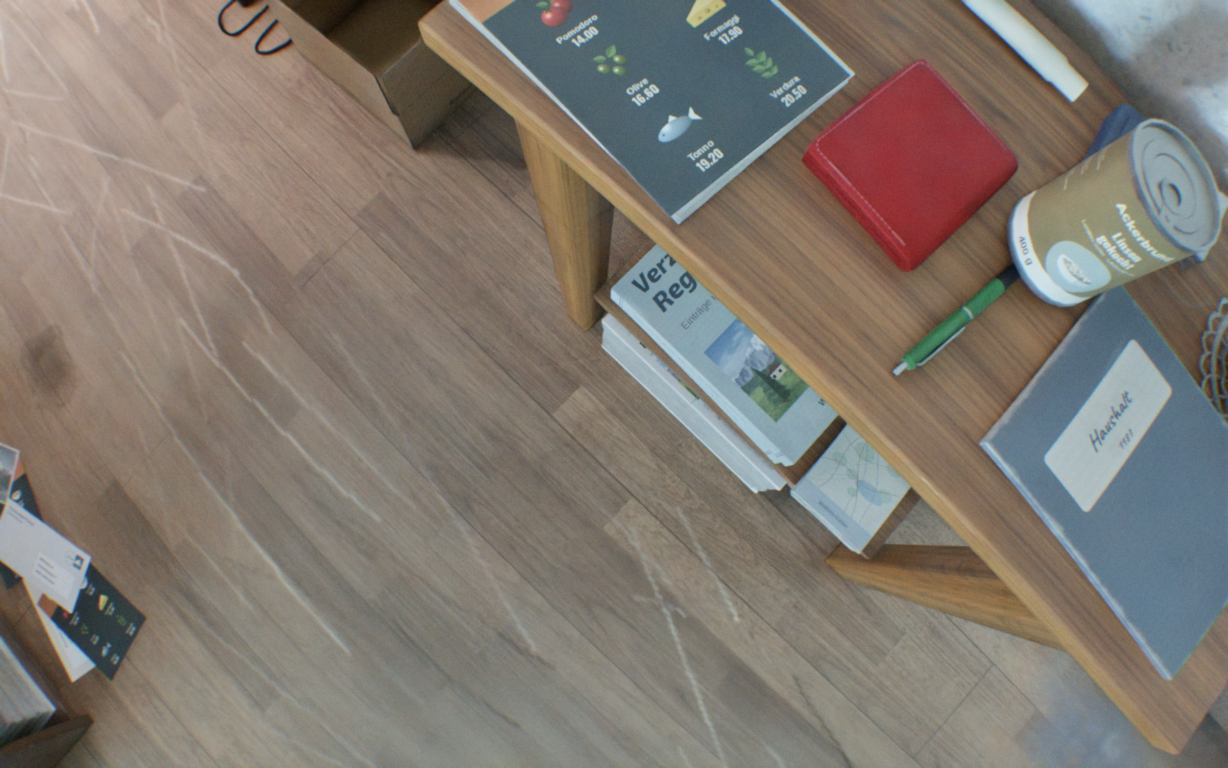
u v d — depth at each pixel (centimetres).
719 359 90.5
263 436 119.2
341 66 111.4
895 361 41.7
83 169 127.0
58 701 107.1
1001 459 40.0
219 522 117.1
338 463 118.6
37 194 126.4
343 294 122.7
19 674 106.5
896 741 111.7
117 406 120.0
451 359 121.1
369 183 125.7
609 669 113.9
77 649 113.2
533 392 120.3
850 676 113.4
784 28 43.4
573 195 64.7
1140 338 40.9
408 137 121.7
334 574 115.9
